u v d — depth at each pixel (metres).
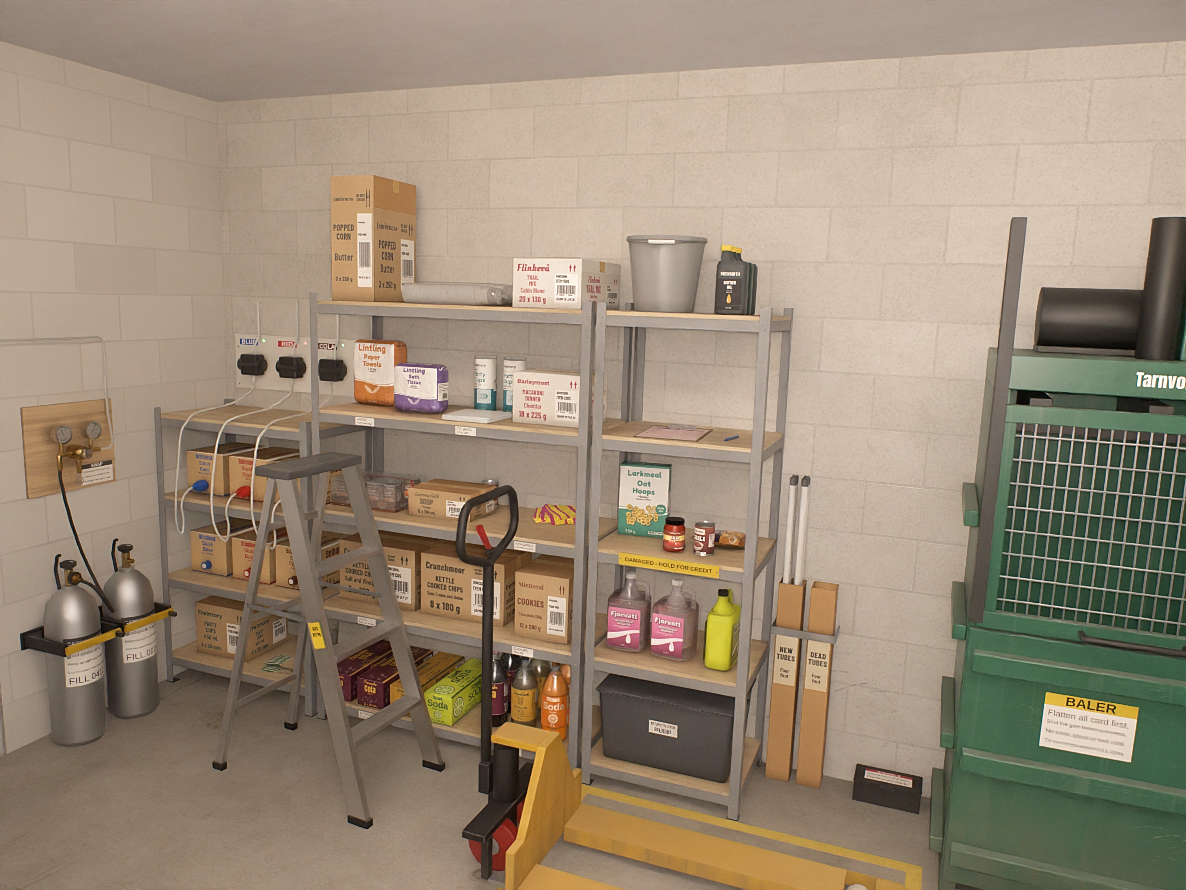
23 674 3.535
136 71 3.628
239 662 3.338
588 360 3.177
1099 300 2.722
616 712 3.378
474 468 3.948
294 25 2.936
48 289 3.487
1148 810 2.566
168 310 4.039
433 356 3.946
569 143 3.573
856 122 3.165
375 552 3.392
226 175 4.229
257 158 4.149
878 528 3.335
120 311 3.803
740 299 3.028
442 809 3.228
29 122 3.352
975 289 3.098
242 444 4.306
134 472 3.947
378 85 3.754
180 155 4.020
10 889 2.715
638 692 3.355
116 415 3.832
